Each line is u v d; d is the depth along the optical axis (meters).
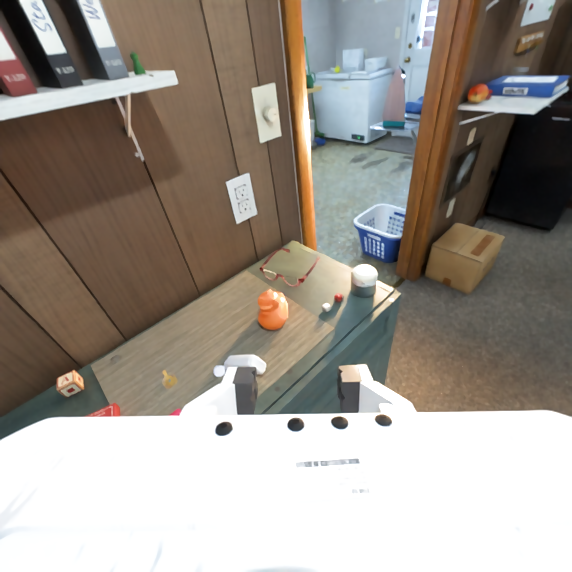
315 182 3.445
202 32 0.550
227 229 0.773
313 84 3.973
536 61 1.866
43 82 0.417
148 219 0.624
